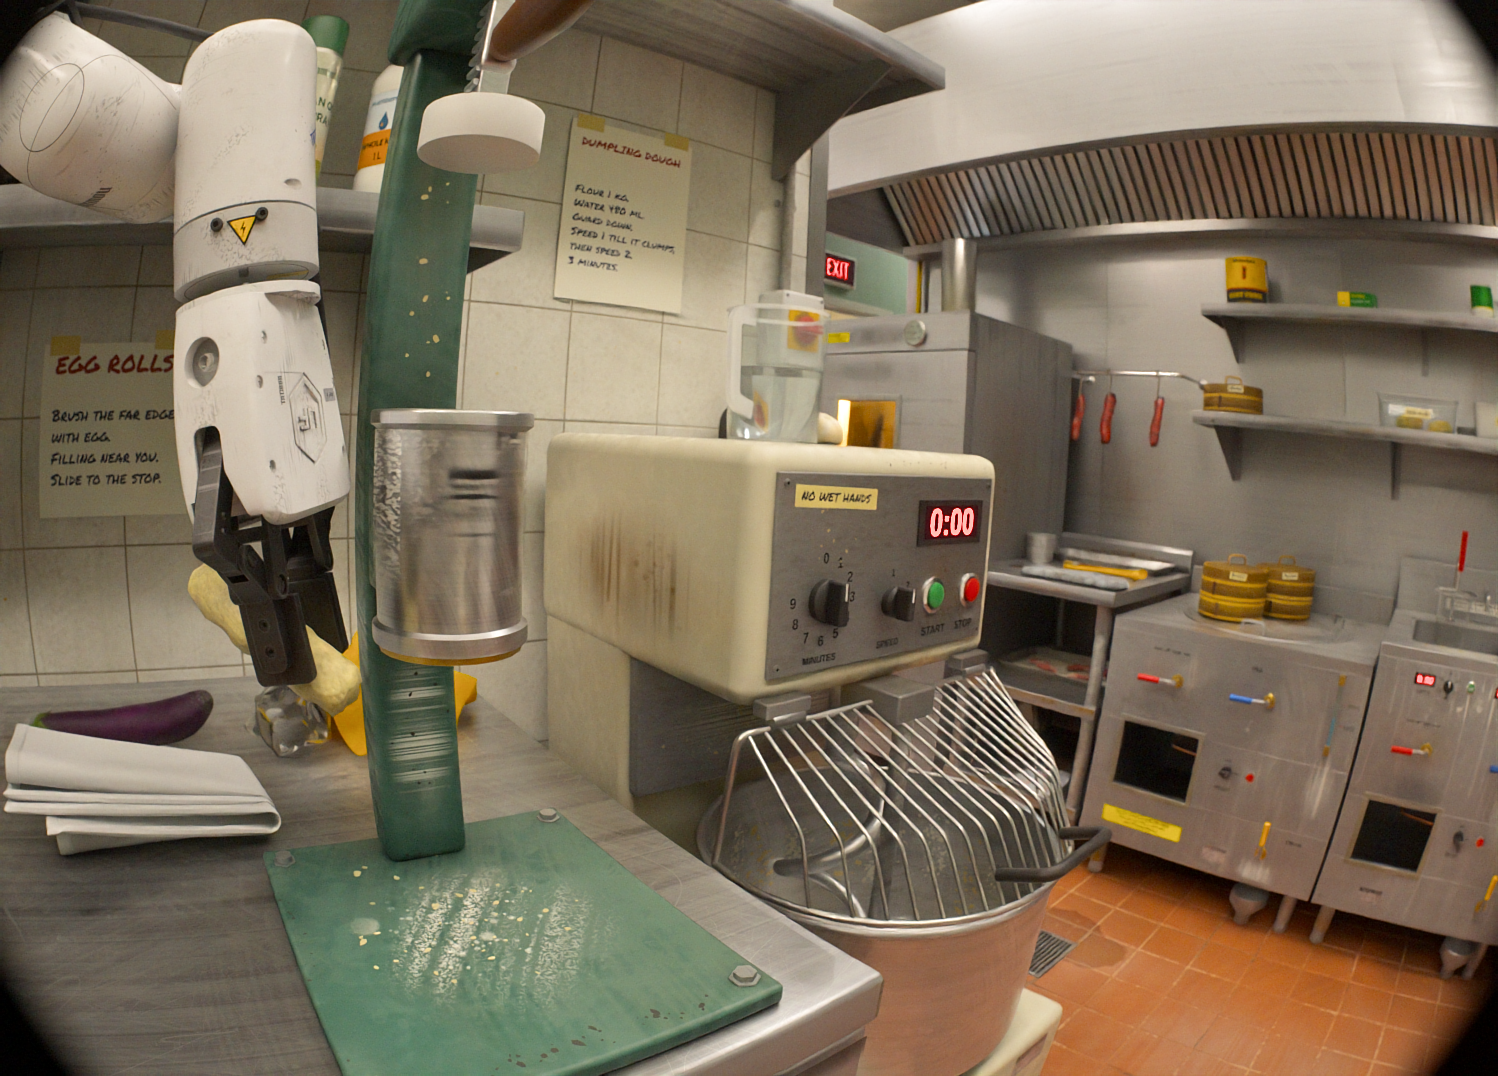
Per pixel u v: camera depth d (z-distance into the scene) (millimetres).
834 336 2830
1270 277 2222
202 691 618
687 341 1200
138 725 551
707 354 1227
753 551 717
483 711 829
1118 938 1730
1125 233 2552
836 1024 394
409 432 358
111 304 664
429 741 479
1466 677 1223
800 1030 375
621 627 880
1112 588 2078
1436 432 1553
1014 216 2886
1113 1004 1451
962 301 2935
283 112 274
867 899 1062
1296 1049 1115
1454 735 1234
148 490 725
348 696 333
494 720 805
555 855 514
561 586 992
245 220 268
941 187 3329
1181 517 2571
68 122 198
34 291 586
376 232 442
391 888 436
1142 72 1624
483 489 373
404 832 471
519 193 993
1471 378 1649
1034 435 2690
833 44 1029
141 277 684
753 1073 355
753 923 472
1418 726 1321
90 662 687
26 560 621
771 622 728
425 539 363
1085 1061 1265
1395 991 1173
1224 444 2286
